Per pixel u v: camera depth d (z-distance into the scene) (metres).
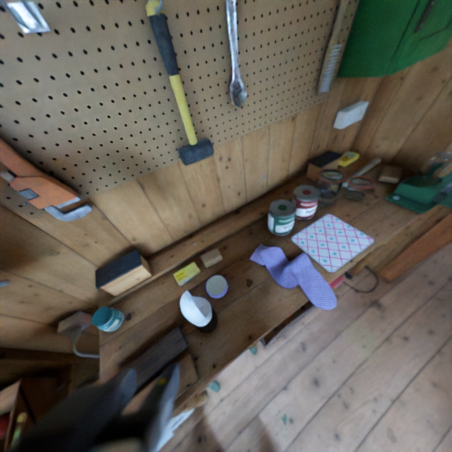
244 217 0.819
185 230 0.805
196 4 0.396
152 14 0.351
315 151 0.960
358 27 0.629
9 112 0.355
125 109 0.429
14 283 0.567
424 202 0.724
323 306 0.534
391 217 0.723
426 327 1.163
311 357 1.126
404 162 0.959
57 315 0.721
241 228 0.792
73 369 0.872
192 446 0.976
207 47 0.443
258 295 0.590
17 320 0.648
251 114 0.607
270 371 1.109
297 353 1.147
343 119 0.856
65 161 0.431
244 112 0.590
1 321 0.622
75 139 0.417
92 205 0.540
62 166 0.434
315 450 0.915
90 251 0.626
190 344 0.524
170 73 0.409
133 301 0.642
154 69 0.416
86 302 0.757
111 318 0.561
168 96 0.457
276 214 0.671
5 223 0.468
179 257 0.720
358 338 1.159
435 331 1.147
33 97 0.357
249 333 0.520
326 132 0.913
